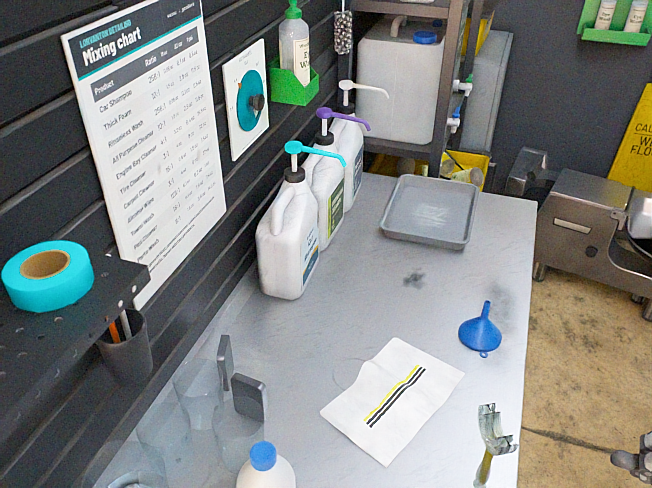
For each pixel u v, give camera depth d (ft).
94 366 2.731
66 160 2.321
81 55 2.185
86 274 1.935
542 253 8.623
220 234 3.732
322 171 4.548
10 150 1.988
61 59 2.128
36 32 2.050
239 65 3.446
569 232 8.234
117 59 2.386
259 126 3.910
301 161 5.000
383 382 3.547
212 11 3.084
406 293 4.352
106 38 2.298
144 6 2.486
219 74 3.295
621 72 8.408
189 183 3.162
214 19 3.122
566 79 8.718
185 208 3.175
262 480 2.418
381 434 3.334
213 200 3.481
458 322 4.102
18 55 1.941
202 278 3.647
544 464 6.425
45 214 2.208
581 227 8.095
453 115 5.966
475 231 5.020
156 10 2.572
